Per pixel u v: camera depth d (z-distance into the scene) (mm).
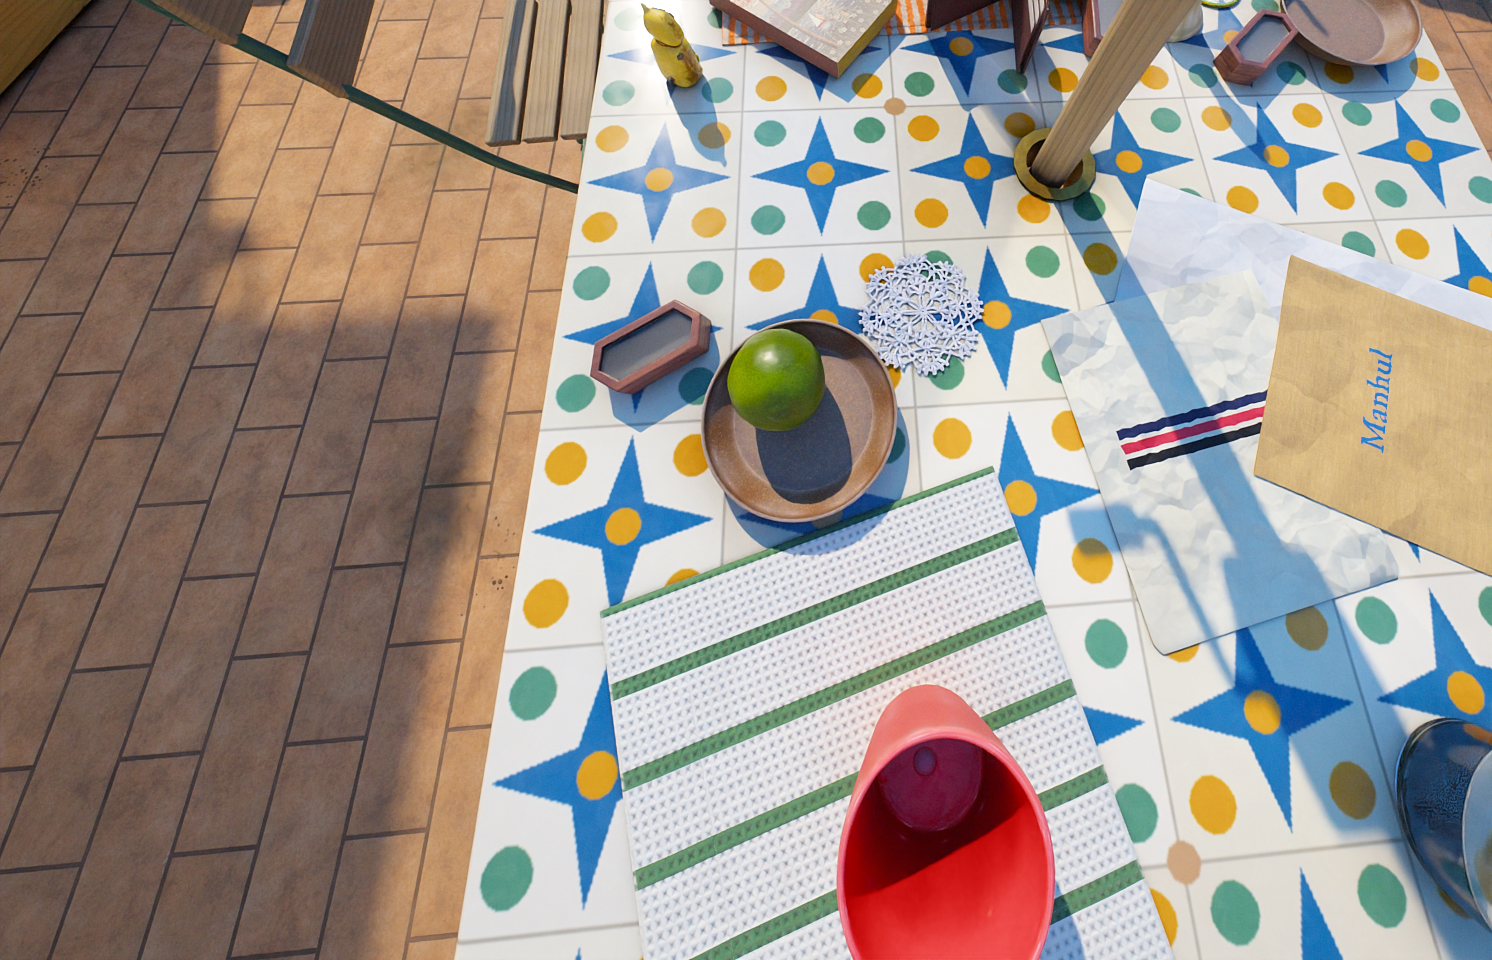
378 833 869
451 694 936
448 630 968
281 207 1240
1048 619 358
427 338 1147
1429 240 471
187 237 1208
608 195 459
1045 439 401
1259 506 389
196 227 1216
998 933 249
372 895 844
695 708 336
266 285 1176
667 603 354
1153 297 441
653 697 336
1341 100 521
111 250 1191
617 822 317
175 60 1370
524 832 315
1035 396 412
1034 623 357
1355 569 376
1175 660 355
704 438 370
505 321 1166
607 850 313
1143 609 363
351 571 994
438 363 1130
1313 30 545
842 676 344
